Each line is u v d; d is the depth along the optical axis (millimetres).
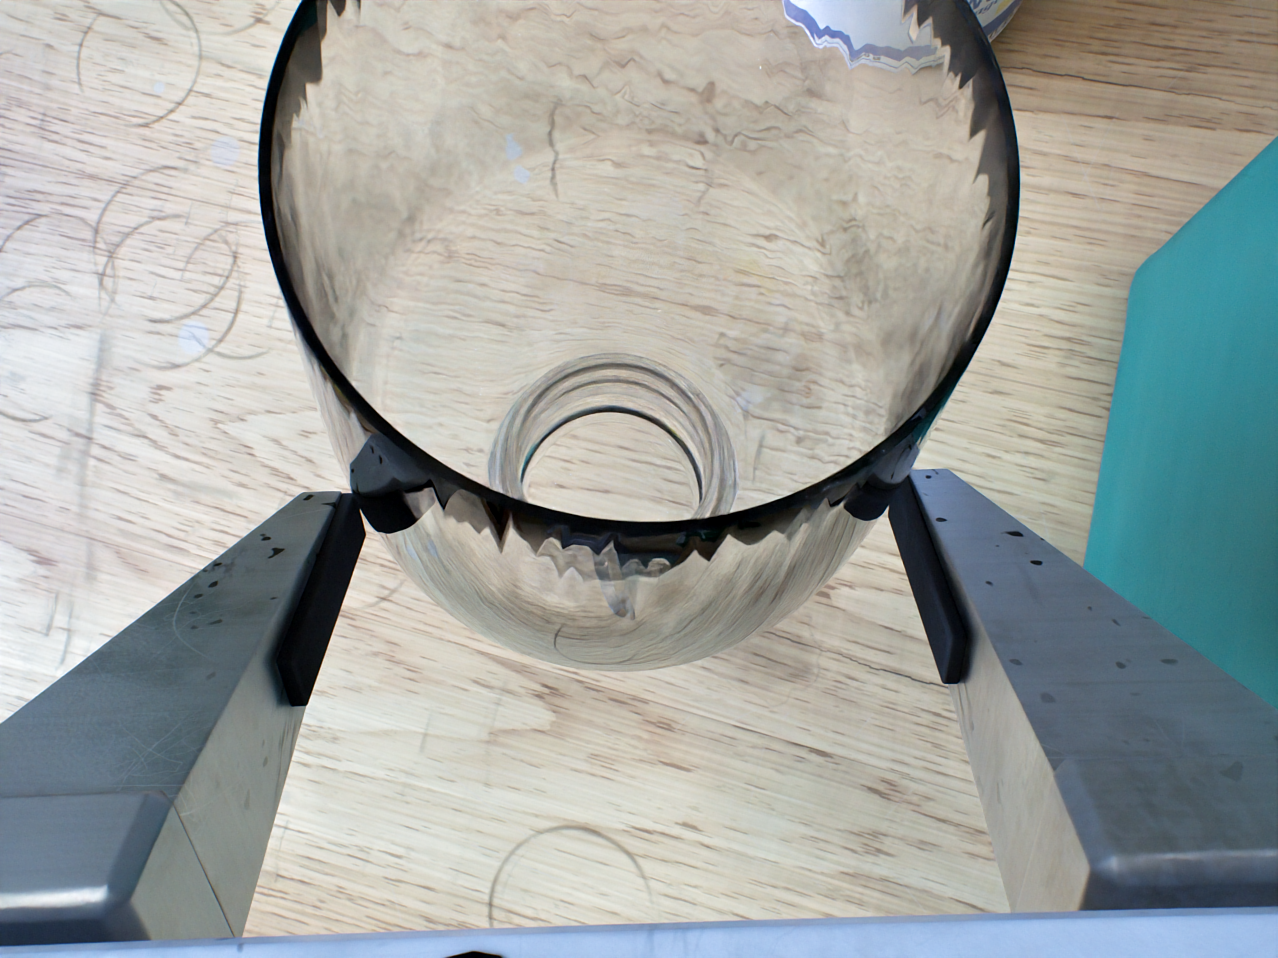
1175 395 285
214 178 417
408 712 389
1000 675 104
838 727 362
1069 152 362
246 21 420
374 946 71
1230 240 263
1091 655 105
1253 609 208
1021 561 120
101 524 415
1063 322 359
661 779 371
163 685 106
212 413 410
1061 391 357
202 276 415
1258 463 219
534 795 379
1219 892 80
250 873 108
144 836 86
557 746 378
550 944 71
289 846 393
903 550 136
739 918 364
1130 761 87
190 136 420
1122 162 359
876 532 365
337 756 392
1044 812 91
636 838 371
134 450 415
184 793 94
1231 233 263
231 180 416
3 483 424
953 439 362
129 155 424
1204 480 250
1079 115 363
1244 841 81
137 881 83
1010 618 111
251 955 71
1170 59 359
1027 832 98
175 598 120
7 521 422
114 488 415
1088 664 103
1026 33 368
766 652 368
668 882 368
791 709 365
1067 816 85
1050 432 357
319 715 394
